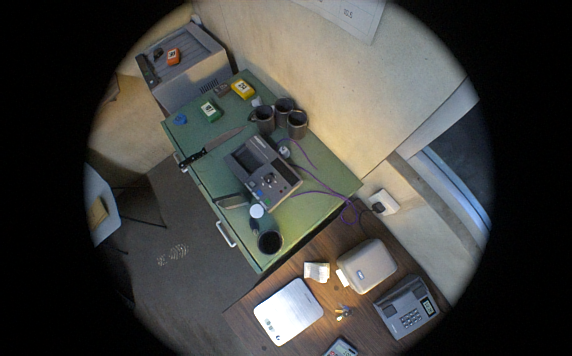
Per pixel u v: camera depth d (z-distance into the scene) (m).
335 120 0.575
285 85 0.687
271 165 0.655
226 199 0.532
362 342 0.602
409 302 0.569
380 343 0.597
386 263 0.577
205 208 1.519
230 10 0.615
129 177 1.515
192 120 0.778
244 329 0.625
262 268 0.589
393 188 0.547
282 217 0.641
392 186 0.545
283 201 0.659
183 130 0.763
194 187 1.579
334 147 0.688
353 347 0.597
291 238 0.618
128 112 1.105
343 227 0.743
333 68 0.437
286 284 0.678
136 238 1.436
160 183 1.595
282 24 0.466
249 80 0.847
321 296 0.662
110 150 1.193
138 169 1.530
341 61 0.402
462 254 0.437
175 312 1.255
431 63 0.249
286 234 0.623
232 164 0.658
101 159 1.176
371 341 0.602
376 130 0.457
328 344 0.605
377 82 0.362
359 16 0.287
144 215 1.501
